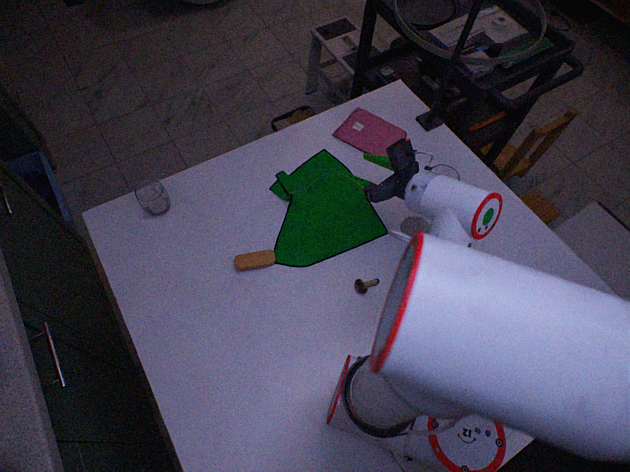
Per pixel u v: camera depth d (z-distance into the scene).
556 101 2.434
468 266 0.273
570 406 0.247
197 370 0.839
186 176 1.076
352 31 2.025
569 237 1.522
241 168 1.098
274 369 0.846
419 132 1.191
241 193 1.058
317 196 1.061
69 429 0.818
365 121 1.194
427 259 0.272
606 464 1.506
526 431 0.273
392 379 0.288
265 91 2.369
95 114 2.219
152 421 1.368
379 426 0.571
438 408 0.311
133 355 1.613
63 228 1.537
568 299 0.265
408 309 0.258
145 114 2.237
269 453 0.772
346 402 0.593
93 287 1.521
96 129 2.168
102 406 1.052
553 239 1.033
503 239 1.026
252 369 0.844
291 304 0.917
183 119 2.233
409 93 1.270
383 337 0.296
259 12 2.727
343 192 1.072
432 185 0.671
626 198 2.104
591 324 0.254
